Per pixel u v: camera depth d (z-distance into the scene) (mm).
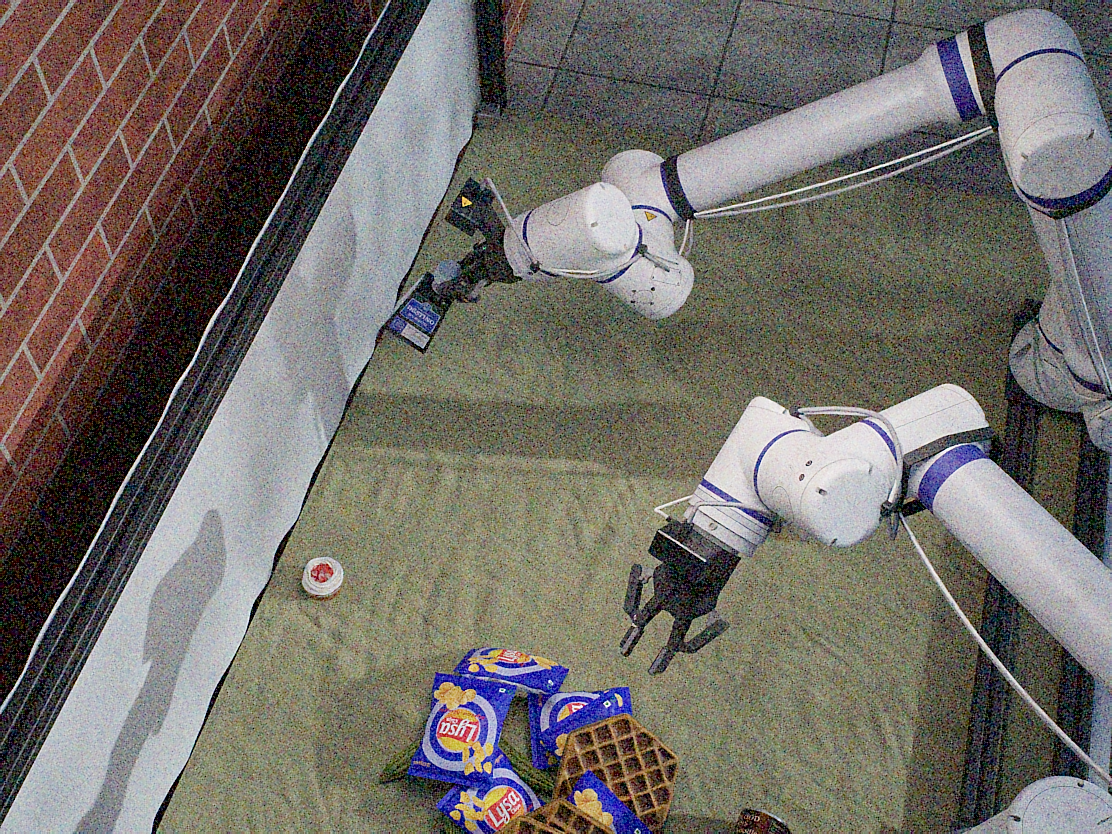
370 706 2182
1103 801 1754
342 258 2331
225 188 2392
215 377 1831
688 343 2597
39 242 1859
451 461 2446
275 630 2258
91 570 1665
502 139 2908
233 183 2420
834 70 4085
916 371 2558
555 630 2258
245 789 2105
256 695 2193
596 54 4128
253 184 2504
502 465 2441
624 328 2618
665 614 2274
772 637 2250
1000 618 2232
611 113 3983
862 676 2211
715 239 2746
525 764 2092
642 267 1944
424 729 2160
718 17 4223
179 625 2007
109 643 1792
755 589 2300
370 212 2407
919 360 2573
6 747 1547
